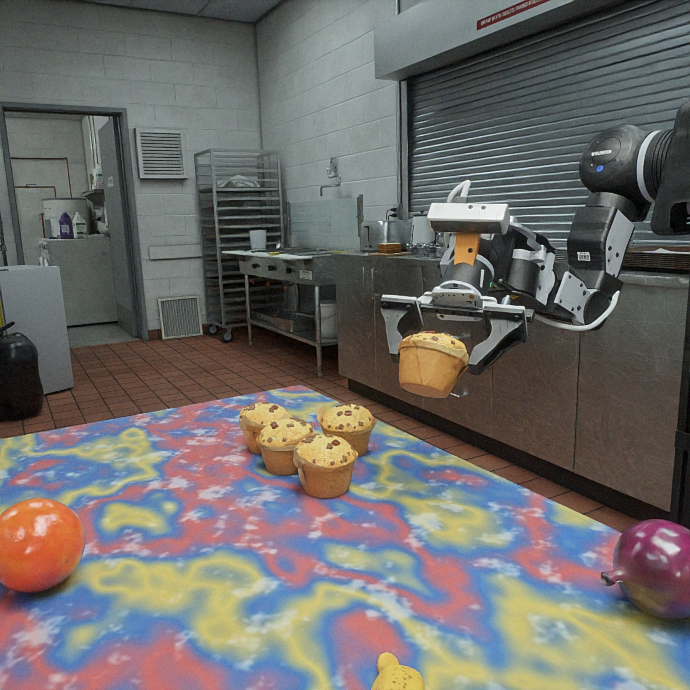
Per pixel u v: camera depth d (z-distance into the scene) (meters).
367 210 4.676
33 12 5.147
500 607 0.504
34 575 0.515
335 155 4.995
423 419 3.391
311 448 0.706
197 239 6.120
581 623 0.482
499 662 0.443
